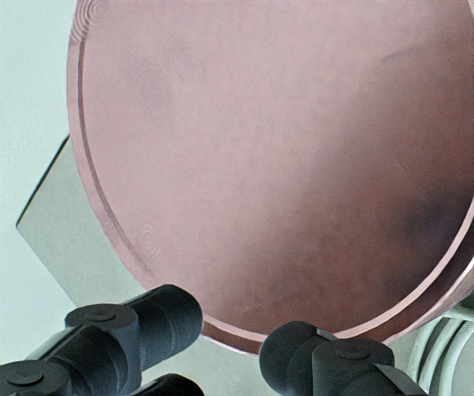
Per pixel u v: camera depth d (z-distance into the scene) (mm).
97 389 202
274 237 306
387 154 287
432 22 276
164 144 317
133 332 221
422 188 284
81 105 328
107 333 215
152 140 318
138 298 234
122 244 329
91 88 325
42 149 511
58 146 521
